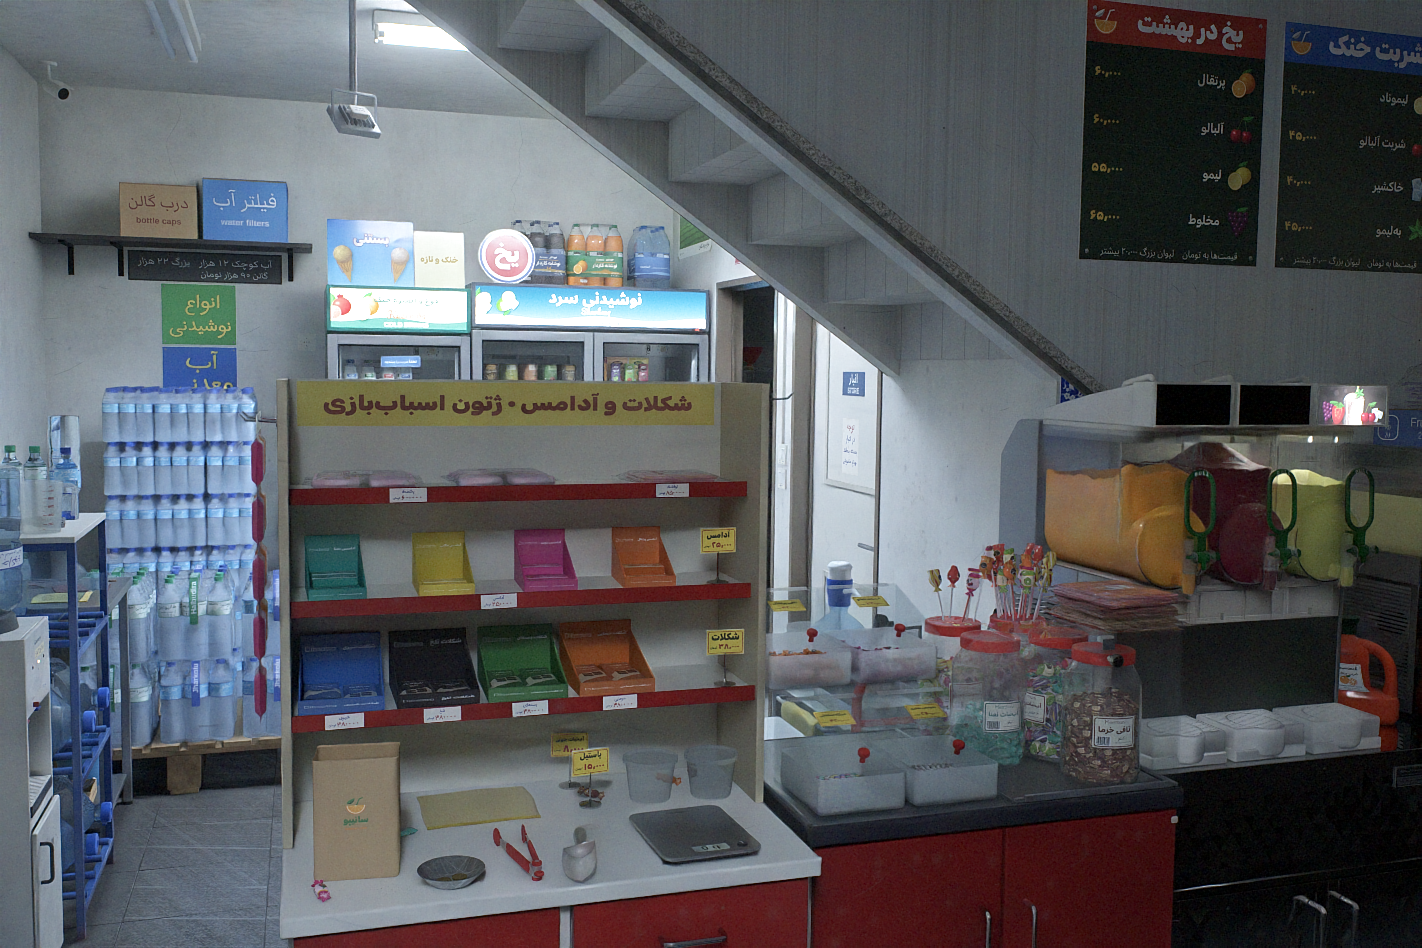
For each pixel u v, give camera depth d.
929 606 4.010
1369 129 3.555
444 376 6.253
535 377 5.965
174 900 3.907
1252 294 3.484
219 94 5.984
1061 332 3.311
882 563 4.333
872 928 2.243
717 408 2.507
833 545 4.936
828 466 4.974
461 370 5.739
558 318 5.858
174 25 4.594
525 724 2.438
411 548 2.348
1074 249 3.304
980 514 3.701
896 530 4.228
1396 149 3.589
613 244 6.261
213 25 4.758
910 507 4.128
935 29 3.138
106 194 5.894
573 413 2.420
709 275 6.134
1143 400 2.563
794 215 3.611
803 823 2.217
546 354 6.152
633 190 6.646
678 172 3.794
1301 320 3.541
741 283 5.671
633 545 2.461
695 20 2.953
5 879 3.168
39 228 5.782
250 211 5.832
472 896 1.917
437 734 2.388
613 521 2.461
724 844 2.090
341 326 5.571
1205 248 3.420
